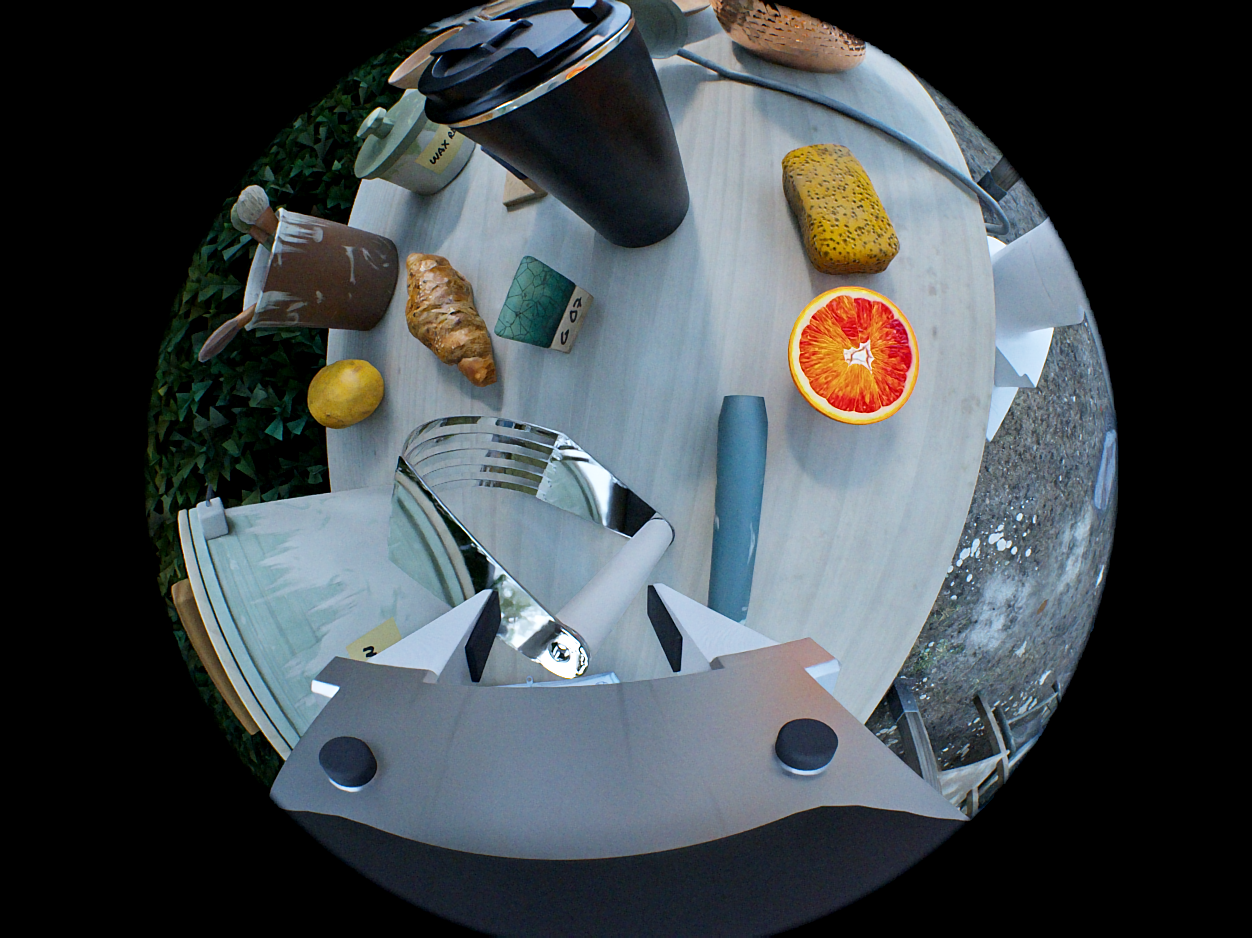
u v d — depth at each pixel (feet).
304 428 1.904
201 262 0.437
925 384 0.552
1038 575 2.076
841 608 0.690
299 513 0.662
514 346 0.834
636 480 0.795
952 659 2.616
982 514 2.361
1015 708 2.134
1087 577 1.527
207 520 0.367
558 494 0.863
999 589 2.333
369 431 1.106
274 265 0.500
